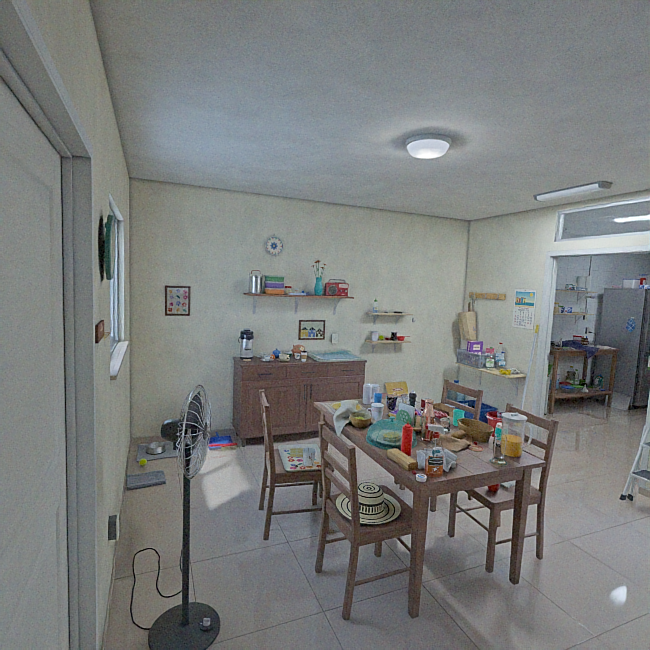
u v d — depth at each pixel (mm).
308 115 2266
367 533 2074
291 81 1890
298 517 2969
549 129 2315
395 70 1755
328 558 2540
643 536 2919
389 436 2479
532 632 2052
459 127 2342
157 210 3997
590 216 4819
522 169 3091
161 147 2938
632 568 2569
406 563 2524
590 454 4380
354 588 2298
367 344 5057
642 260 6951
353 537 2047
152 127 2551
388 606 2179
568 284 6199
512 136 2443
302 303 4674
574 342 6030
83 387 1477
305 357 4329
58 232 1340
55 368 1332
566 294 6323
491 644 1972
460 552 2653
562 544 2785
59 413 1363
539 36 1480
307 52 1647
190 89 2014
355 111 2187
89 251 1441
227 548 2593
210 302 4281
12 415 915
